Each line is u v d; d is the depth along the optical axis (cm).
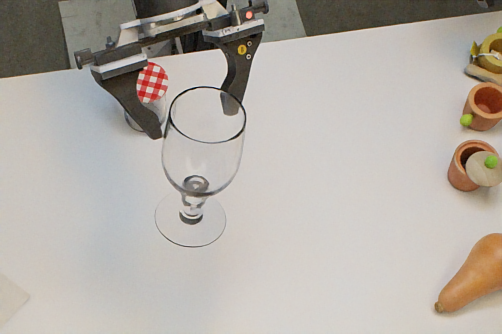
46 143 110.5
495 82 113.5
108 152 110.3
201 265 105.5
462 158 108.5
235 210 108.0
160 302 103.8
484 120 109.4
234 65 75.0
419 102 113.9
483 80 114.5
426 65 115.8
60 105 112.4
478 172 104.3
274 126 112.2
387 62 115.8
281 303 104.1
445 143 111.9
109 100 112.8
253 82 114.3
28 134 110.9
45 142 110.6
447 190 109.7
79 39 157.1
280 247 106.5
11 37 213.4
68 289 104.0
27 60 211.3
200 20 71.1
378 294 104.8
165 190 108.7
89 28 157.9
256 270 105.4
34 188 108.4
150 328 102.6
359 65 115.6
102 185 108.7
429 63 115.9
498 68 112.4
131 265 105.3
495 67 112.4
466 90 114.7
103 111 112.3
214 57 115.4
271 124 112.2
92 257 105.5
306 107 113.2
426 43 117.0
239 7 160.3
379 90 114.3
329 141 111.6
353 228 107.6
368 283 105.2
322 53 116.0
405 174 110.3
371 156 111.0
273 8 160.4
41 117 111.8
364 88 114.4
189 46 143.0
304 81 114.5
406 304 104.4
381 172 110.3
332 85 114.4
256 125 112.1
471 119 109.7
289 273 105.4
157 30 70.9
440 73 115.5
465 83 115.0
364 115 113.0
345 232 107.4
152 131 75.1
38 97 112.7
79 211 107.5
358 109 113.3
